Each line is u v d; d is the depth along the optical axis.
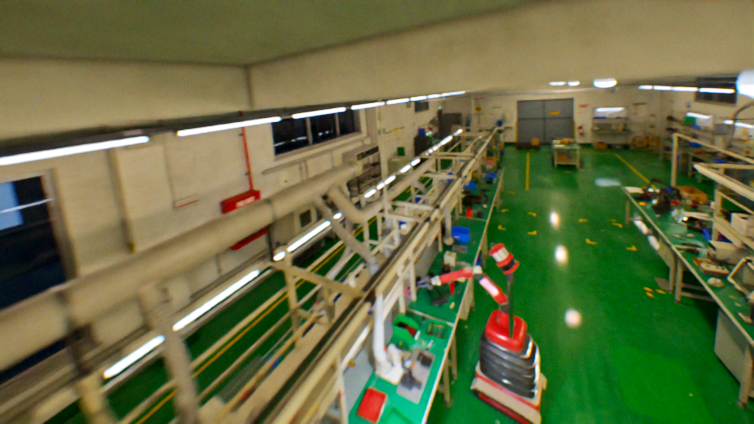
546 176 8.800
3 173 2.468
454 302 2.953
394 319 2.804
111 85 1.197
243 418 1.574
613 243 4.951
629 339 3.107
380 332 2.059
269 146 5.100
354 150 7.251
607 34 0.836
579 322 3.408
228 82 1.675
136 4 0.649
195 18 0.793
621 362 2.862
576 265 4.470
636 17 0.795
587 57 0.872
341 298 2.488
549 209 6.525
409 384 2.115
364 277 2.752
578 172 8.890
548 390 2.679
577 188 7.606
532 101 13.339
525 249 5.047
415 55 1.176
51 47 0.920
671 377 2.655
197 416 1.218
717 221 3.178
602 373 2.777
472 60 1.058
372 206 2.577
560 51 0.907
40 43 0.862
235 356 3.388
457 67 1.092
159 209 3.340
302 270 1.891
